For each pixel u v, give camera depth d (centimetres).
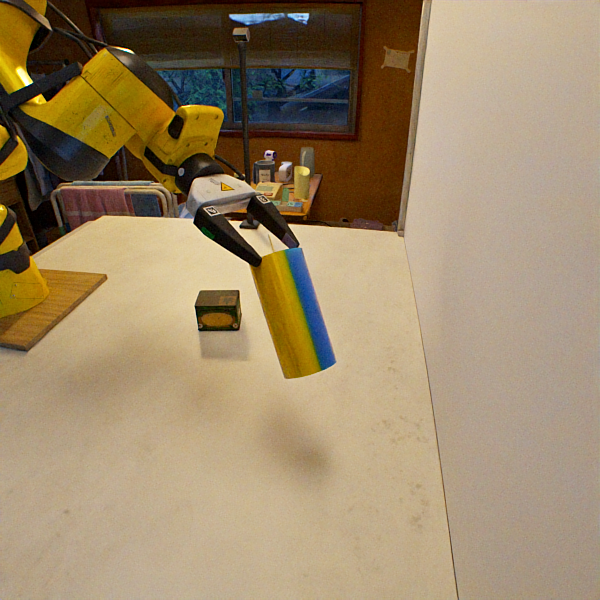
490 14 44.7
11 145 71.4
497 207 40.8
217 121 48.8
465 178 54.5
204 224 45.0
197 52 229.1
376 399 65.0
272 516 47.0
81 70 41.1
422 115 99.0
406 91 226.5
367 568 41.6
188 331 80.1
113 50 41.2
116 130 44.0
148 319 83.3
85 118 41.3
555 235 27.6
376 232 128.3
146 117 46.5
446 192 66.7
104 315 84.2
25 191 292.5
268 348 76.1
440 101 75.2
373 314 86.9
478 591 33.9
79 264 105.5
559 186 27.3
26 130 40.8
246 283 97.6
